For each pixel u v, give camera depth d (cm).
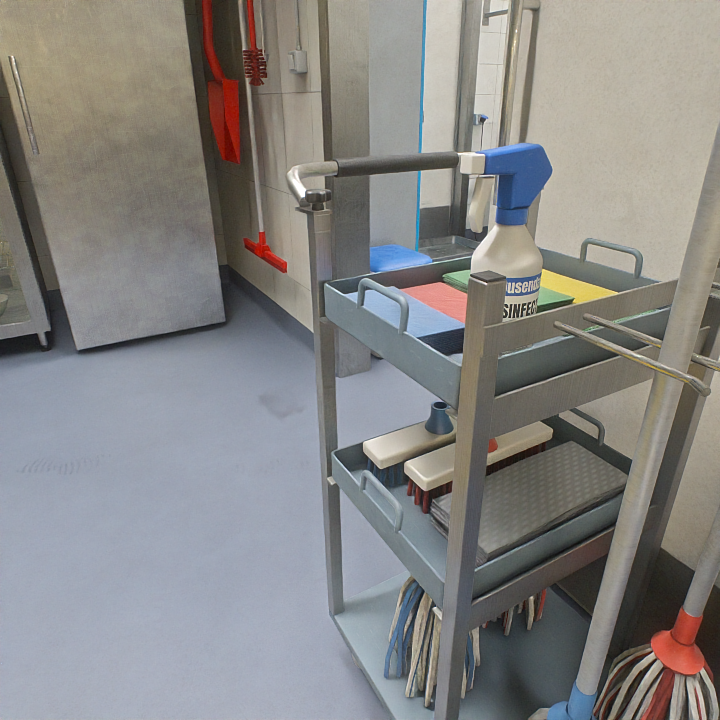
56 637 122.5
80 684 112.5
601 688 95.6
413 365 61.3
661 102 85.2
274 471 176.5
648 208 90.9
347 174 86.9
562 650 102.2
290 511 159.3
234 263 341.9
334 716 106.2
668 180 87.0
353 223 209.6
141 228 247.4
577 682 63.6
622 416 104.9
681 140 83.8
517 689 95.6
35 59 206.3
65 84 213.7
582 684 62.8
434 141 411.9
